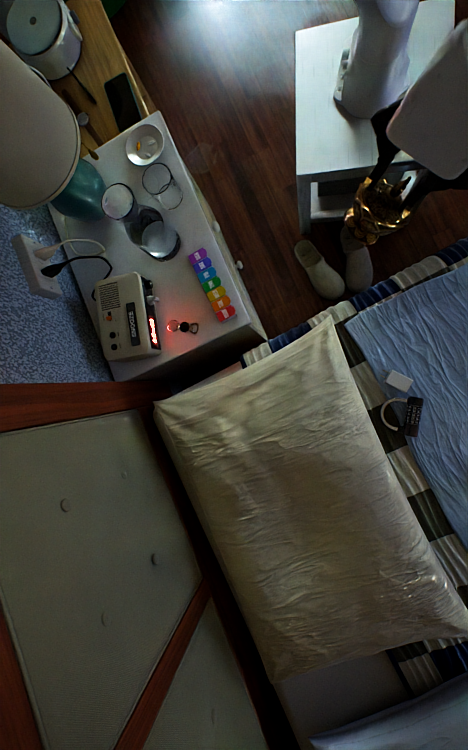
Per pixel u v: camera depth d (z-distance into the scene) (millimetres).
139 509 739
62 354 789
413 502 779
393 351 789
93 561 569
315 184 1244
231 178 1461
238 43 1461
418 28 918
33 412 583
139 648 591
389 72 826
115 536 643
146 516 754
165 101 1526
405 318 784
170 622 691
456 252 772
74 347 842
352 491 671
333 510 686
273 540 729
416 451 775
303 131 975
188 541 888
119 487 709
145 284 842
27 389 592
